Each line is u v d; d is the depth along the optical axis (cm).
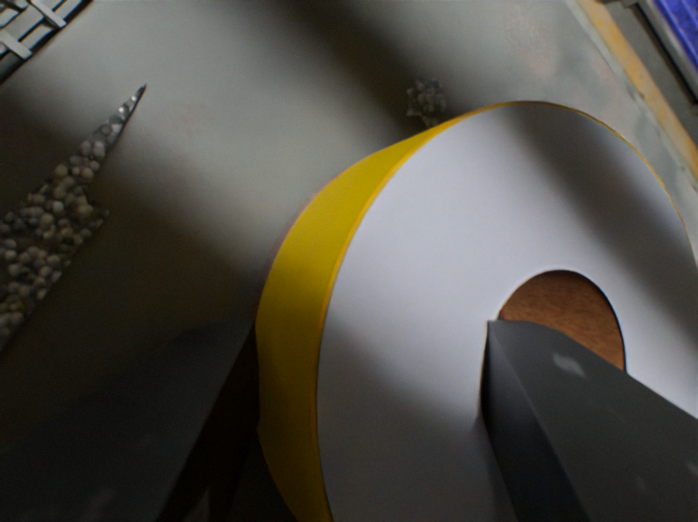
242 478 13.4
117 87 12.2
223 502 9.0
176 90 12.8
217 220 13.3
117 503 6.5
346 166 15.2
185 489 7.2
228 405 9.4
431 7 16.9
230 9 13.6
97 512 6.4
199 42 13.1
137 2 12.4
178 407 8.4
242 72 13.7
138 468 7.1
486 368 11.5
